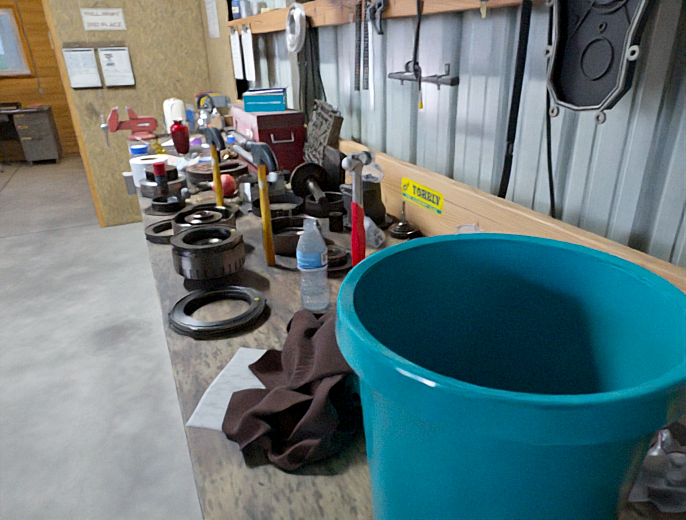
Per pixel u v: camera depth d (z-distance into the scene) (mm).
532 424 311
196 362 934
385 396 362
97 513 1713
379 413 416
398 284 556
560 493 363
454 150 1550
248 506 638
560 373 587
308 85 2395
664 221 944
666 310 442
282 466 690
